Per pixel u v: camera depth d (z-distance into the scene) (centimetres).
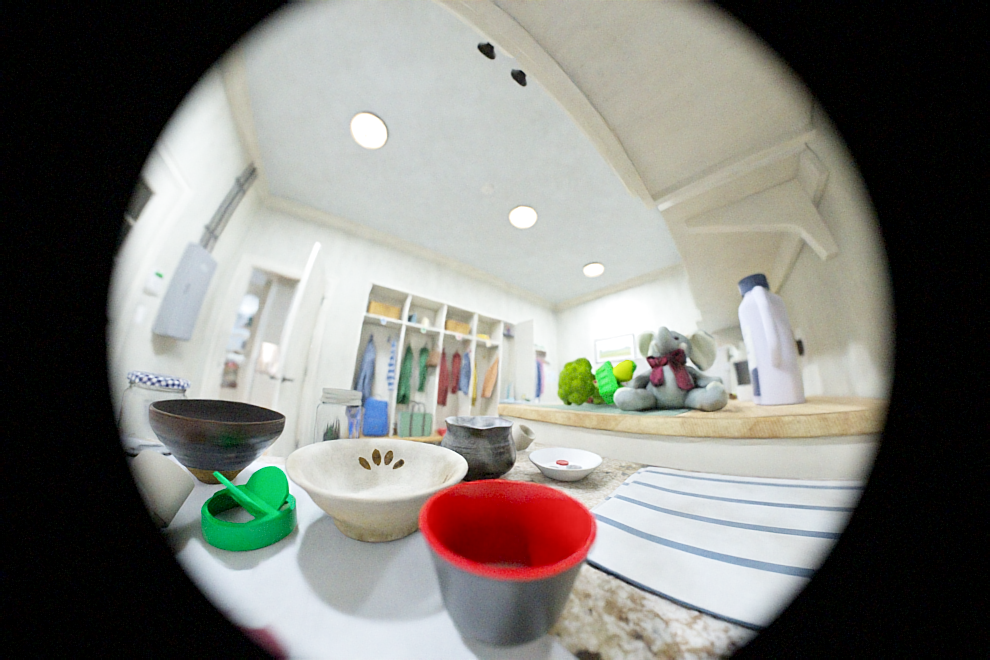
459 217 238.1
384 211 223.1
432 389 251.8
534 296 434.0
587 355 398.4
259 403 240.7
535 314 435.8
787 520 7.8
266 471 11.0
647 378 47.2
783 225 22.4
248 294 381.2
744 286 35.2
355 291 234.9
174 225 68.5
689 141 22.7
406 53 81.2
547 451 32.8
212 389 124.4
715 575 6.4
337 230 227.5
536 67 18.1
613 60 15.5
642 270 315.6
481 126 135.3
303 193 179.4
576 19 12.0
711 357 40.9
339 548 9.5
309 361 191.6
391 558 9.9
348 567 8.2
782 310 26.6
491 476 23.3
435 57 85.8
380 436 195.3
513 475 27.2
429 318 291.0
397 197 204.5
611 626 5.6
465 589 5.2
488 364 333.8
